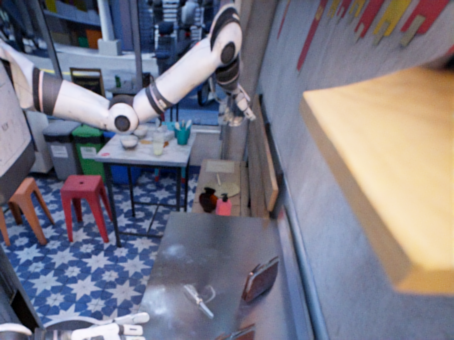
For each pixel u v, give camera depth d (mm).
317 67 920
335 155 209
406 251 124
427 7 522
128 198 2961
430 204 144
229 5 672
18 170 680
